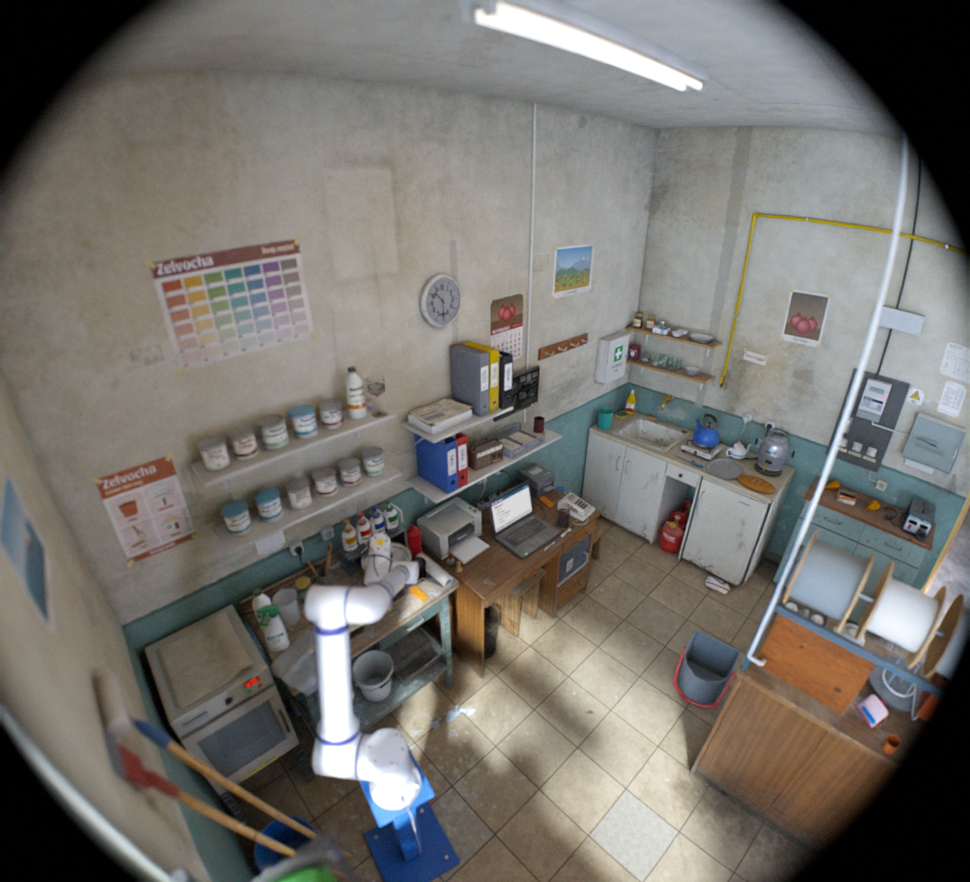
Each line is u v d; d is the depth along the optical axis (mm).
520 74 1859
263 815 2221
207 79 1478
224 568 2200
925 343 2519
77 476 1638
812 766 1765
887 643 2939
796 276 3000
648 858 2008
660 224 3604
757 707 1915
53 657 862
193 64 1365
